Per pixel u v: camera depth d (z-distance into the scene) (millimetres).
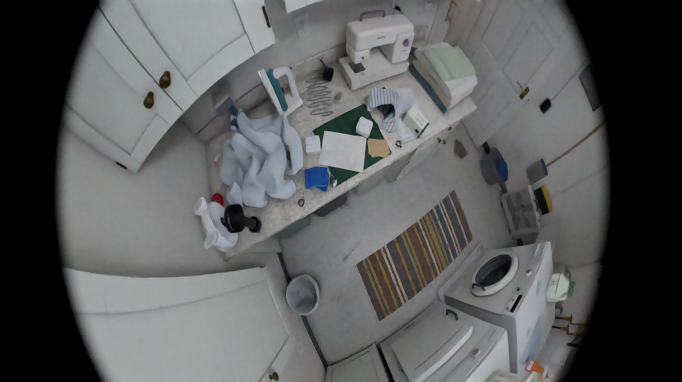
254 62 698
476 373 423
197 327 278
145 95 202
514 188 1342
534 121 823
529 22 382
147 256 287
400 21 644
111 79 98
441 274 1443
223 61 302
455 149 1740
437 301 1323
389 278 1479
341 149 800
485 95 1302
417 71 853
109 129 150
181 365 171
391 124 804
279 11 553
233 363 324
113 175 200
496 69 1006
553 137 613
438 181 1665
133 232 253
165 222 415
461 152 1727
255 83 800
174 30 170
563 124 442
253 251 1033
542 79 510
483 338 560
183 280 298
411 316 1375
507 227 1457
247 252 955
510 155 1302
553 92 467
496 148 1438
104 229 140
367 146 797
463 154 1719
